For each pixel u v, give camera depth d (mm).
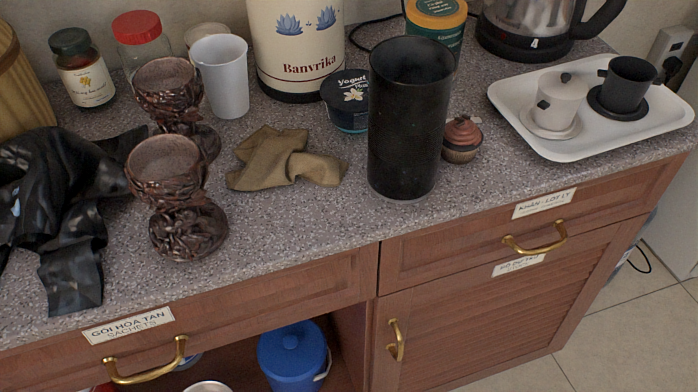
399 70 687
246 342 1394
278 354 1205
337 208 729
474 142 759
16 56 722
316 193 747
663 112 852
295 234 699
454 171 774
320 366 1200
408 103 604
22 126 751
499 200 744
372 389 1136
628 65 853
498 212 796
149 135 830
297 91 862
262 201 738
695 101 1411
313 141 819
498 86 869
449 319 1027
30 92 756
